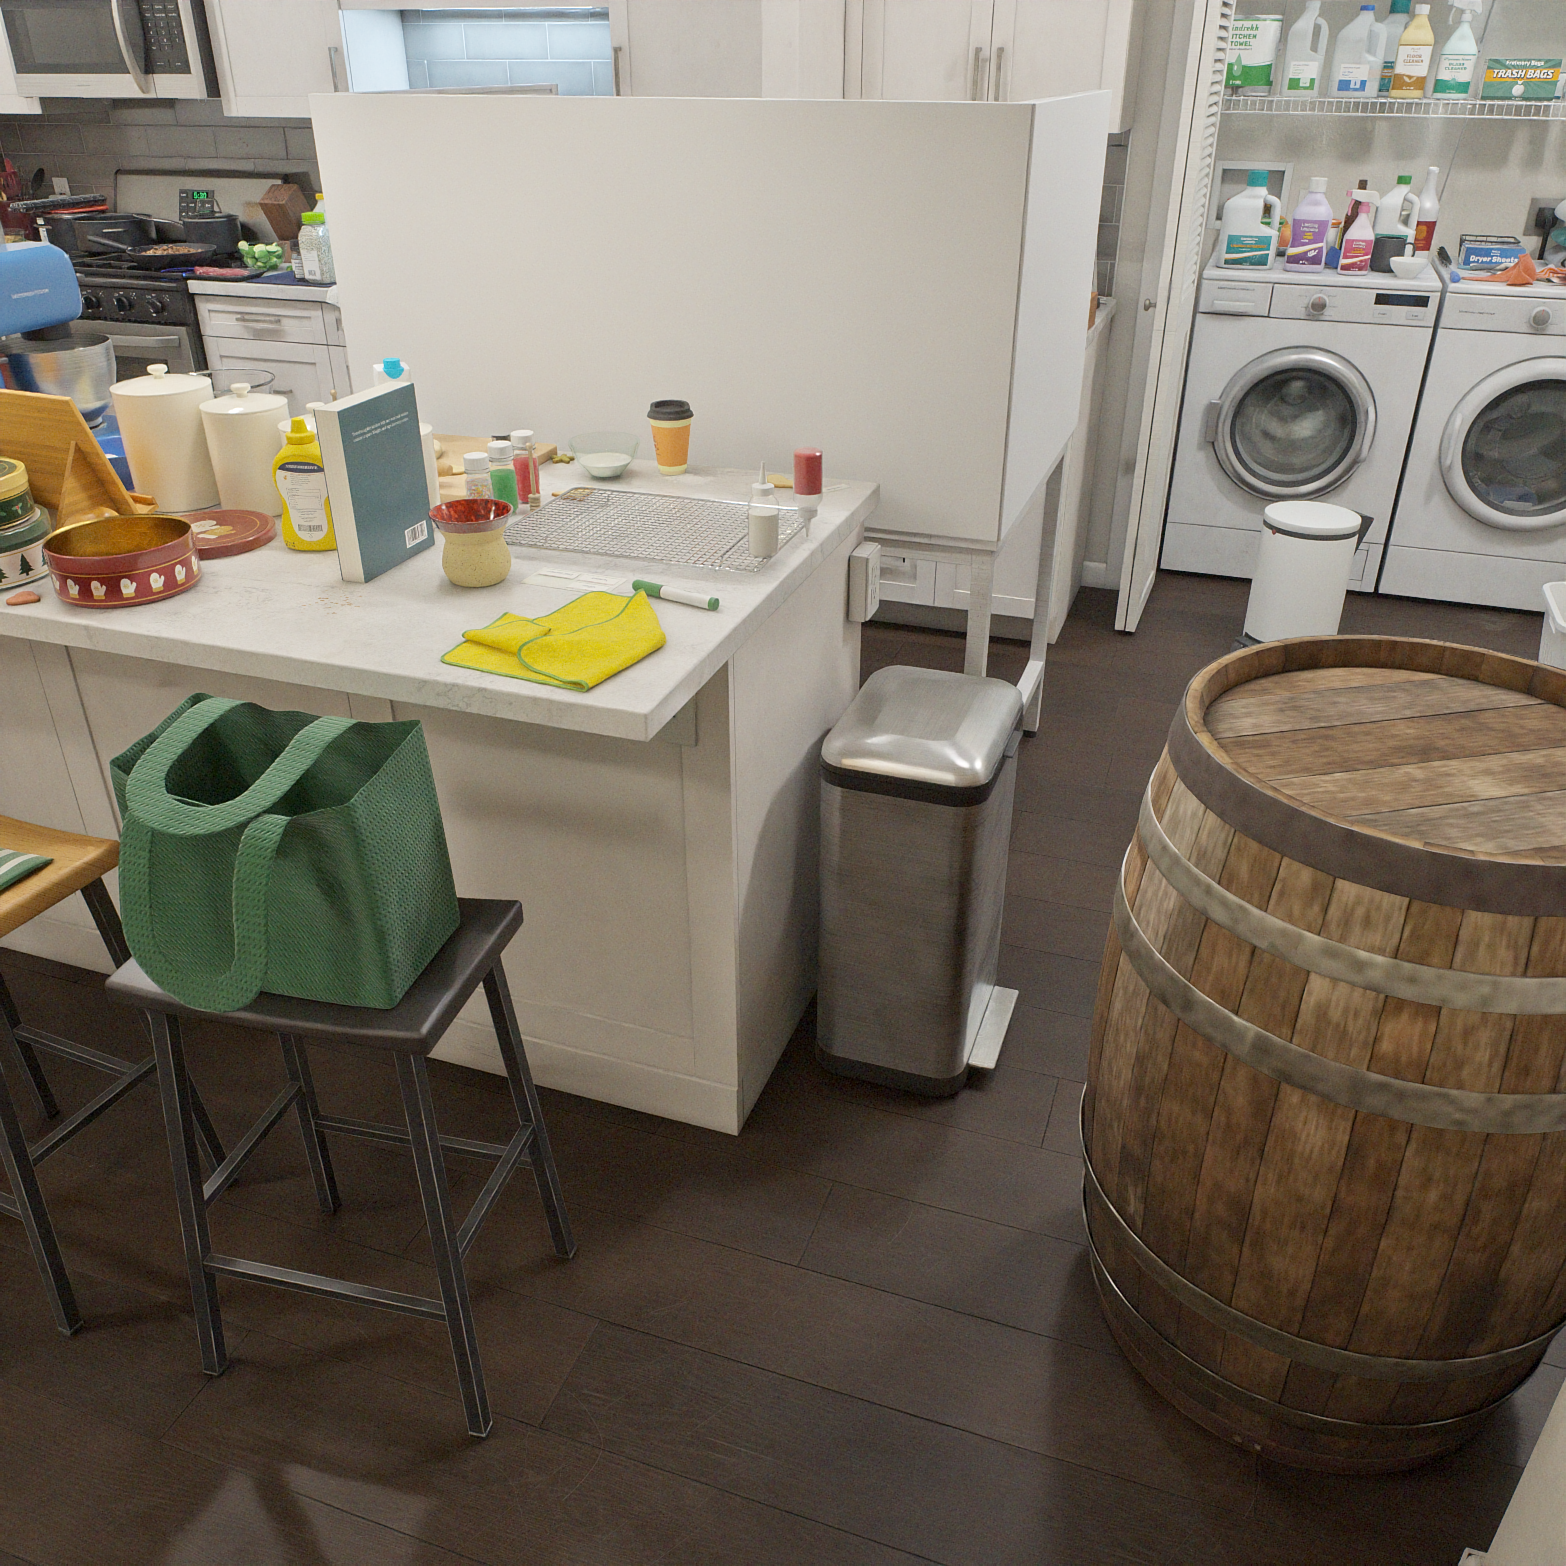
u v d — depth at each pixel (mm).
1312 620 3756
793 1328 1862
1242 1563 1571
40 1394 1765
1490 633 4089
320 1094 2276
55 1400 1757
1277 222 4040
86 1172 2115
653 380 2433
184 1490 1648
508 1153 1761
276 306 4248
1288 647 1679
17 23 4327
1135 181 3840
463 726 1996
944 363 2244
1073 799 3177
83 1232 2008
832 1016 2259
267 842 1309
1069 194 2453
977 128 2059
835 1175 2116
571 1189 2088
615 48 3792
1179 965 1468
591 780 1962
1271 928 1353
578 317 2425
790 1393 1772
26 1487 1649
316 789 1566
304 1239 1998
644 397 2455
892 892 2096
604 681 1574
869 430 2341
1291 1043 1369
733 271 2291
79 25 4257
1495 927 1247
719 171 2220
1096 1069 1697
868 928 2145
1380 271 4053
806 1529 1608
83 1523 1609
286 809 1589
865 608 2292
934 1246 1990
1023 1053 2374
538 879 2090
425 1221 2030
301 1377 1790
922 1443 1708
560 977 2175
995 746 2039
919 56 3577
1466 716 1567
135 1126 2206
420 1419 1736
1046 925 2721
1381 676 1665
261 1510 1626
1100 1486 1656
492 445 2075
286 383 4378
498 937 1584
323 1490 1649
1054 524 3177
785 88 3365
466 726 1994
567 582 1863
